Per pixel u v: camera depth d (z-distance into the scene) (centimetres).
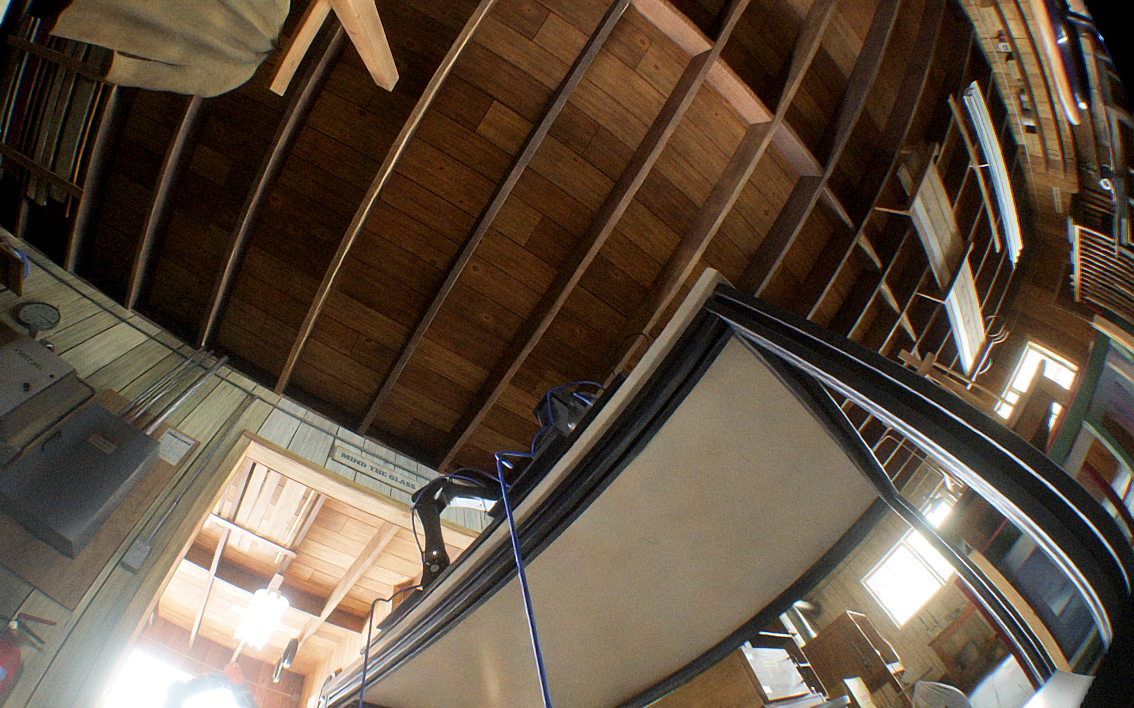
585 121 203.3
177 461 156.1
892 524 315.5
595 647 71.4
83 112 167.7
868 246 205.4
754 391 46.5
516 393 270.8
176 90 64.7
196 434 177.8
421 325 226.3
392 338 254.1
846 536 62.1
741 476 52.6
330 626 388.1
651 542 57.3
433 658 70.6
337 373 263.2
